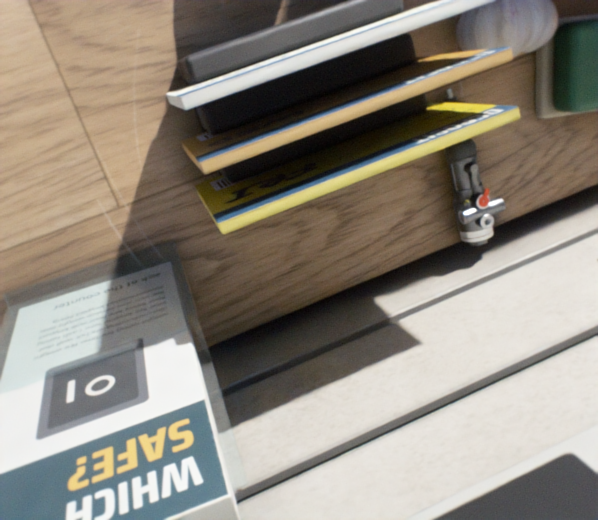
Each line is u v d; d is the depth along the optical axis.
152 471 0.226
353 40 0.266
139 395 0.269
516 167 0.448
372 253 0.434
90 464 0.236
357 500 0.261
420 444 0.281
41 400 0.281
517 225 0.477
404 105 0.352
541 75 0.424
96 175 0.370
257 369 0.395
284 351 0.406
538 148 0.448
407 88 0.279
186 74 0.332
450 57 0.323
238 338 0.447
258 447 0.318
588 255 0.397
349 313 0.428
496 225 0.457
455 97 0.405
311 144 0.344
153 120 0.370
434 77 0.281
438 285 0.425
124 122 0.366
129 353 0.302
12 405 0.282
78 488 0.226
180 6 0.358
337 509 0.260
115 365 0.295
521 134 0.441
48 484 0.231
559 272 0.388
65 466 0.238
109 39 0.352
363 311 0.424
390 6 0.335
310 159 0.337
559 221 0.459
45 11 0.340
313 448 0.303
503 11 0.357
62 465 0.239
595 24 0.393
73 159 0.364
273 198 0.280
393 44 0.341
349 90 0.330
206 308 0.412
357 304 0.437
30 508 0.221
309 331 0.422
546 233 0.447
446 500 0.221
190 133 0.378
